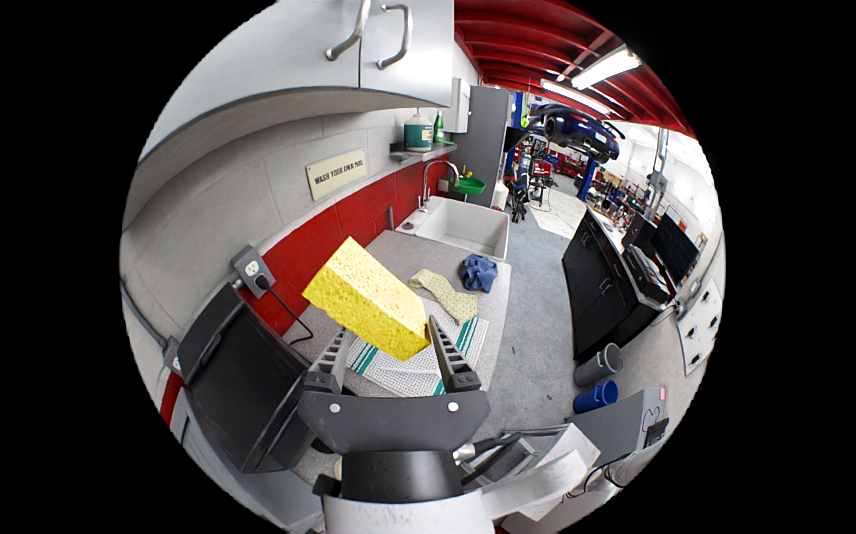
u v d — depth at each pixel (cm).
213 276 23.2
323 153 43.2
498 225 129.9
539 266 209.5
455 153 142.8
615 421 32.8
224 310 16.7
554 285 185.8
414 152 71.2
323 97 15.7
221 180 19.6
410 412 7.9
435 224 127.5
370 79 15.4
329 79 11.0
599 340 93.0
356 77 13.5
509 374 118.0
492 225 132.0
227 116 6.1
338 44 8.1
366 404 8.0
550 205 373.0
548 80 100.7
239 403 9.4
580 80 56.5
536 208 346.1
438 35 18.9
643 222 69.0
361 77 14.1
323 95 14.6
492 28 44.6
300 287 51.9
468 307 57.5
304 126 33.0
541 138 739.9
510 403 100.6
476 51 90.2
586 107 131.5
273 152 29.0
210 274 22.4
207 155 13.6
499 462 66.5
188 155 6.5
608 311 92.6
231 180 22.0
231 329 16.1
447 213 141.7
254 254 30.5
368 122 53.1
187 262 15.9
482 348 48.6
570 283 174.1
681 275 30.1
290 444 10.0
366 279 16.0
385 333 15.7
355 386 39.4
